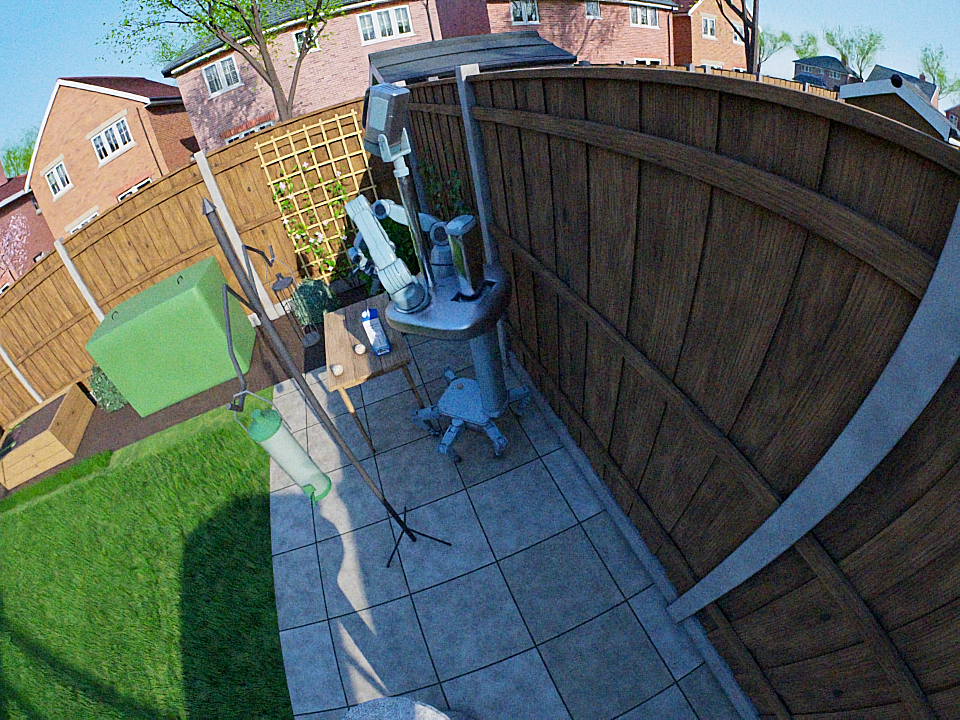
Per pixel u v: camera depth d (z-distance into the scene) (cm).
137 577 162.2
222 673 120.6
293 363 97.9
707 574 104.9
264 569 171.8
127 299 286.4
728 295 70.4
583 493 187.8
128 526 192.1
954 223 20.7
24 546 164.1
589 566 158.6
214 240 298.6
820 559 55.4
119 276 269.7
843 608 48.1
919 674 24.6
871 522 44.4
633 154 77.6
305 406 265.4
